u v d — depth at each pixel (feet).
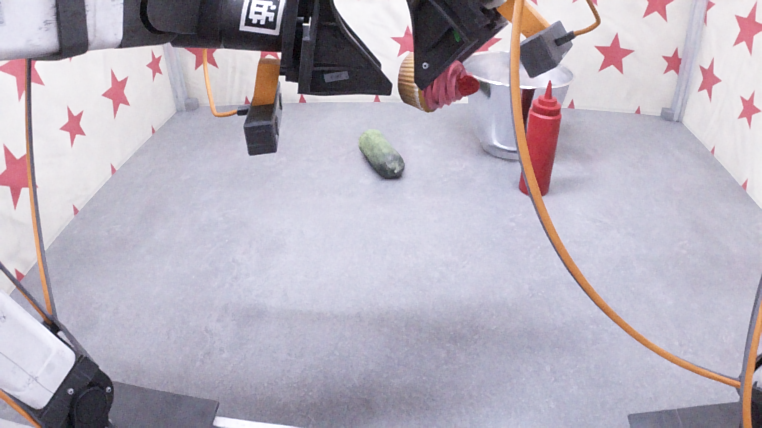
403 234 2.370
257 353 1.769
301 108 3.782
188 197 2.725
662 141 3.203
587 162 2.935
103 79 2.807
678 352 1.642
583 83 3.550
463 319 1.891
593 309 1.888
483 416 1.512
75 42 0.816
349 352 1.771
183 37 1.198
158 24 0.984
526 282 2.051
